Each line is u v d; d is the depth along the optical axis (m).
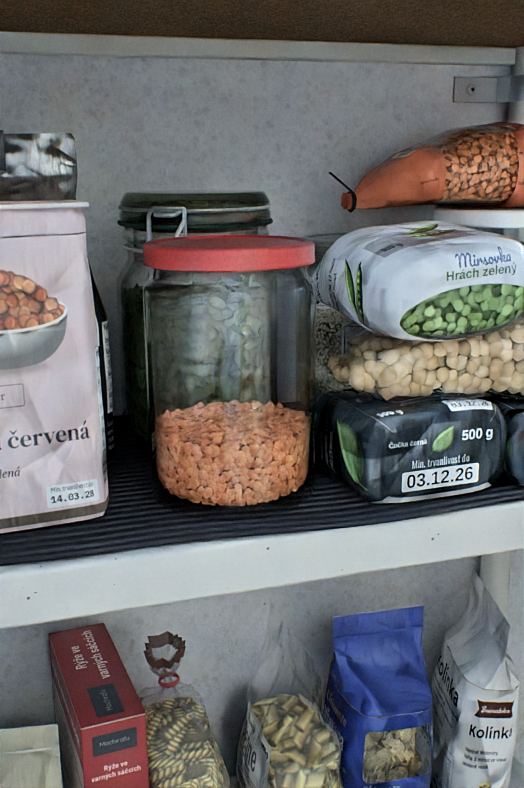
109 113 0.589
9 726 0.677
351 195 0.574
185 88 0.600
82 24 0.515
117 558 0.409
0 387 0.403
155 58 0.590
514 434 0.468
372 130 0.647
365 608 0.748
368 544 0.446
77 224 0.406
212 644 0.712
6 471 0.414
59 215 0.402
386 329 0.437
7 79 0.566
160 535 0.422
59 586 0.402
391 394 0.459
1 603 0.395
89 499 0.433
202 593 0.424
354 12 0.480
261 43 0.587
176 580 0.419
